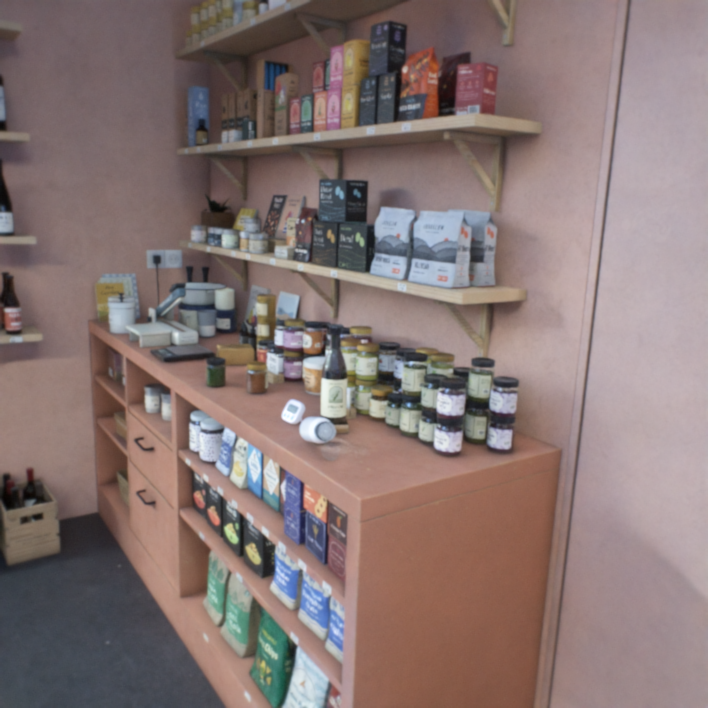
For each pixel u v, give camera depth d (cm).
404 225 180.0
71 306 308.2
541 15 161.0
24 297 296.6
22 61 278.5
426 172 200.1
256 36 249.7
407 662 151.9
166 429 245.4
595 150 152.3
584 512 164.2
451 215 168.2
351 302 239.4
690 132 134.3
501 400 159.1
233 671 202.3
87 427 323.1
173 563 240.9
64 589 268.1
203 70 319.6
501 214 177.3
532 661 178.8
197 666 227.0
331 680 153.2
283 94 226.5
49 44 282.6
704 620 141.3
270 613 177.2
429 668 156.5
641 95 142.1
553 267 165.0
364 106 188.8
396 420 175.9
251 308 297.7
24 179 287.5
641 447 149.7
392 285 182.4
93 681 218.3
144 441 256.7
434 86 168.8
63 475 321.4
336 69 199.3
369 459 155.6
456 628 158.9
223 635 217.4
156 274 326.7
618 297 151.0
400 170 210.0
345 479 144.0
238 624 208.5
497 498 157.7
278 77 229.1
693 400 138.8
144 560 271.4
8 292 275.8
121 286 313.6
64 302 306.2
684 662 145.9
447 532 150.6
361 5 205.3
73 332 310.9
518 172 171.3
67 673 221.4
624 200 147.6
